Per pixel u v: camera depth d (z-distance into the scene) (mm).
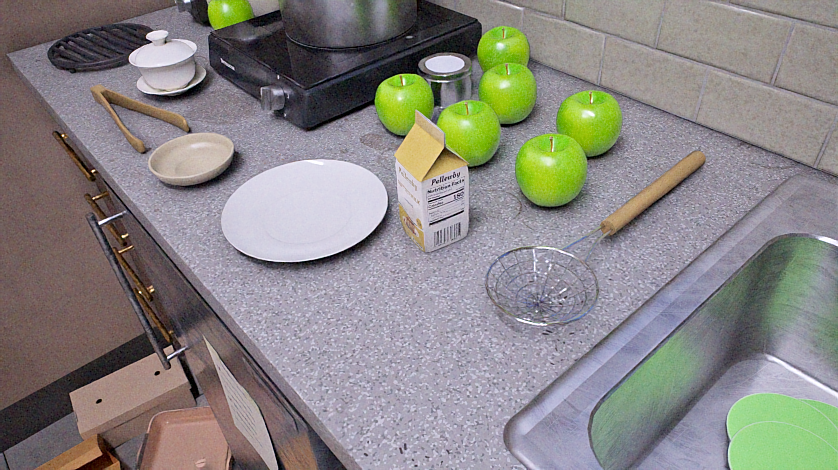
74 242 1349
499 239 638
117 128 862
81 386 1540
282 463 773
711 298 560
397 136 807
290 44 897
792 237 620
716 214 652
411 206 606
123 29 1113
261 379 605
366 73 836
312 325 559
